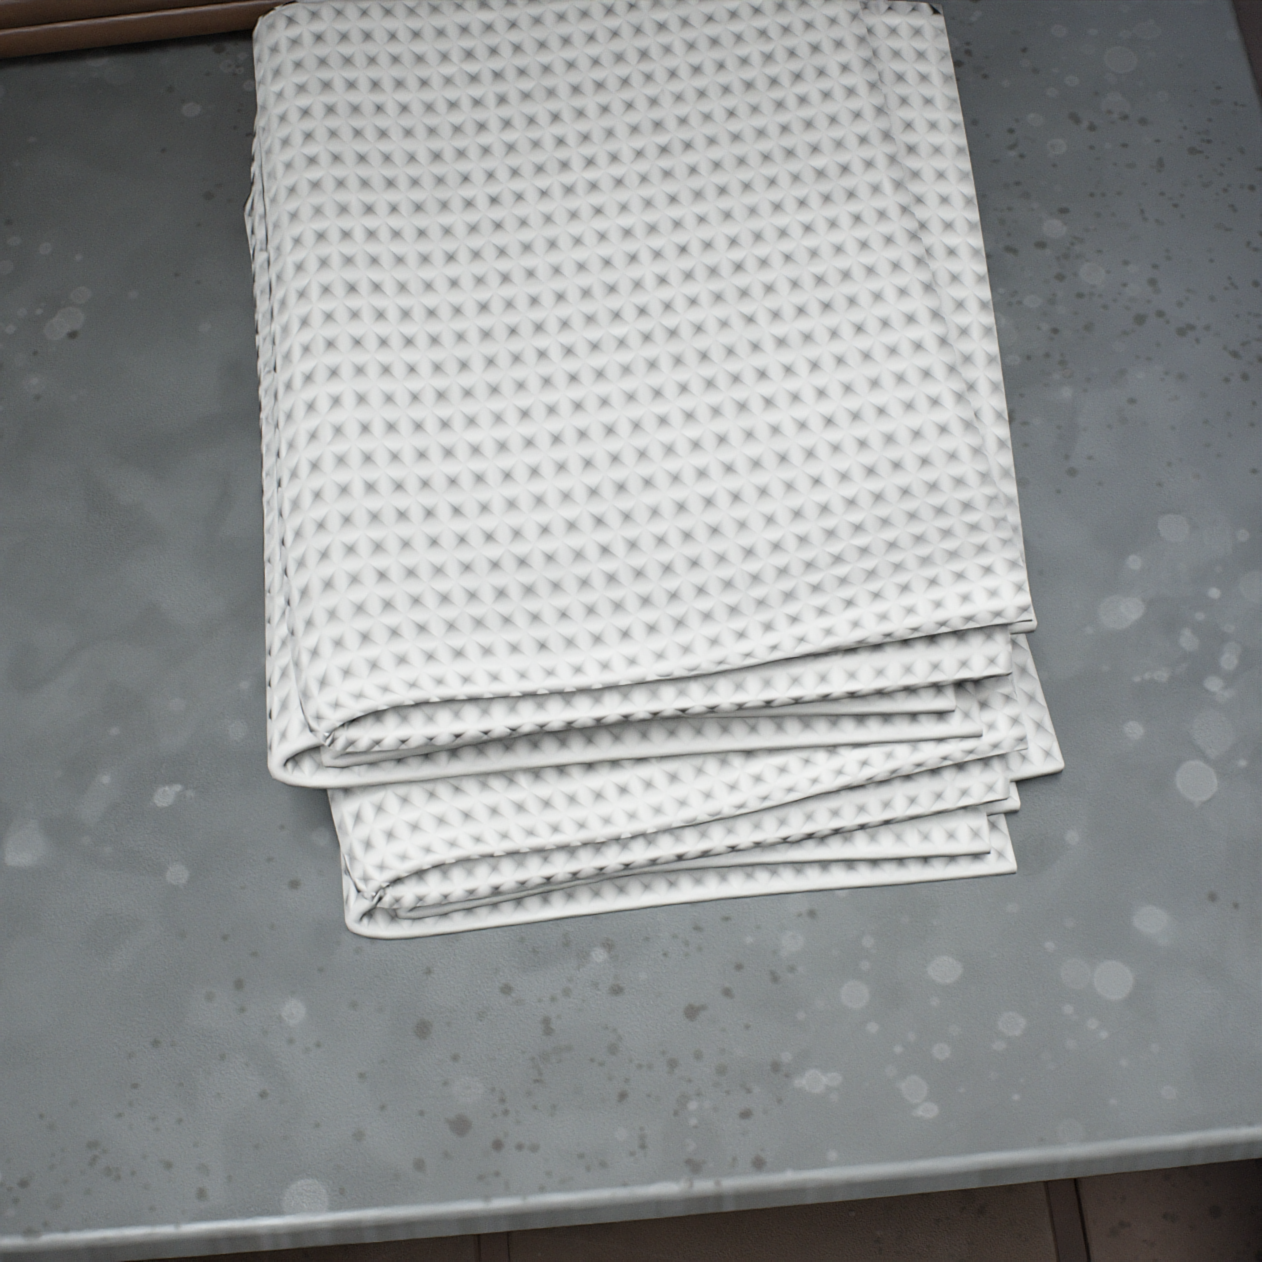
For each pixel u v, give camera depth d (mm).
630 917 643
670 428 607
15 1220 604
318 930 642
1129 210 757
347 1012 631
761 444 605
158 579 696
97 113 784
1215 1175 825
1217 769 661
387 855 608
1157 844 651
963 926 640
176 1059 625
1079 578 692
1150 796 658
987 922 640
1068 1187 829
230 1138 614
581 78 665
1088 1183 825
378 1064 624
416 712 579
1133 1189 823
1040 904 643
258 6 778
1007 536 582
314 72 664
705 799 611
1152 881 645
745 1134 613
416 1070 623
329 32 671
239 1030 629
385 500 597
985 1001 630
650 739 607
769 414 609
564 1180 608
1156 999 629
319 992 633
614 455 604
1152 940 637
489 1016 630
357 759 601
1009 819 655
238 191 766
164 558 699
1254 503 703
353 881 613
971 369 619
